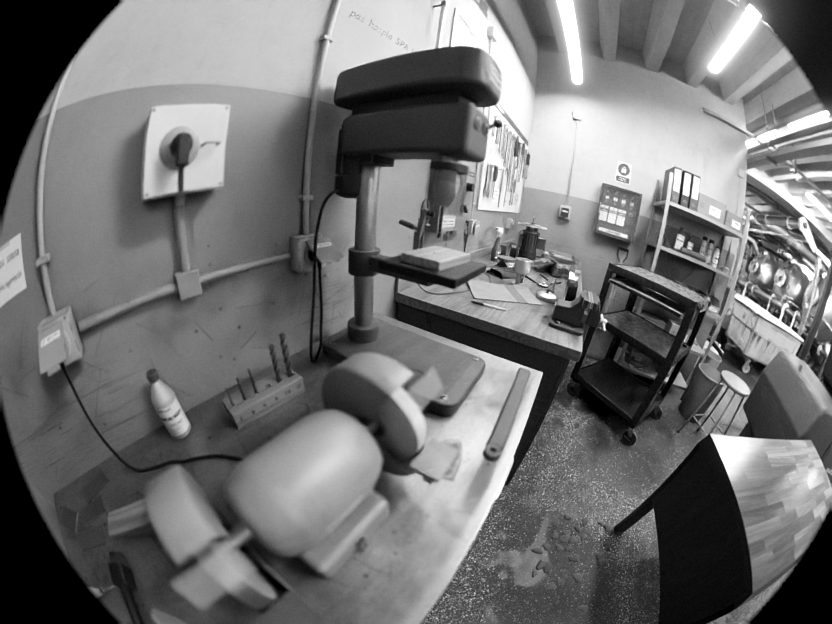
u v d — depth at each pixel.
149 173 0.203
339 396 0.350
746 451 0.425
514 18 1.128
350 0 0.351
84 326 0.169
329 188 0.617
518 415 0.563
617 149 1.856
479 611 0.594
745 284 3.748
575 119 1.936
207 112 0.241
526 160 2.140
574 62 1.274
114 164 0.161
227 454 0.355
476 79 0.337
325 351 0.679
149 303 0.305
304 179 0.529
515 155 1.789
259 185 0.449
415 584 0.233
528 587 0.680
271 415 0.469
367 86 0.407
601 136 1.886
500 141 1.512
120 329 0.253
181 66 0.174
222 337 0.473
